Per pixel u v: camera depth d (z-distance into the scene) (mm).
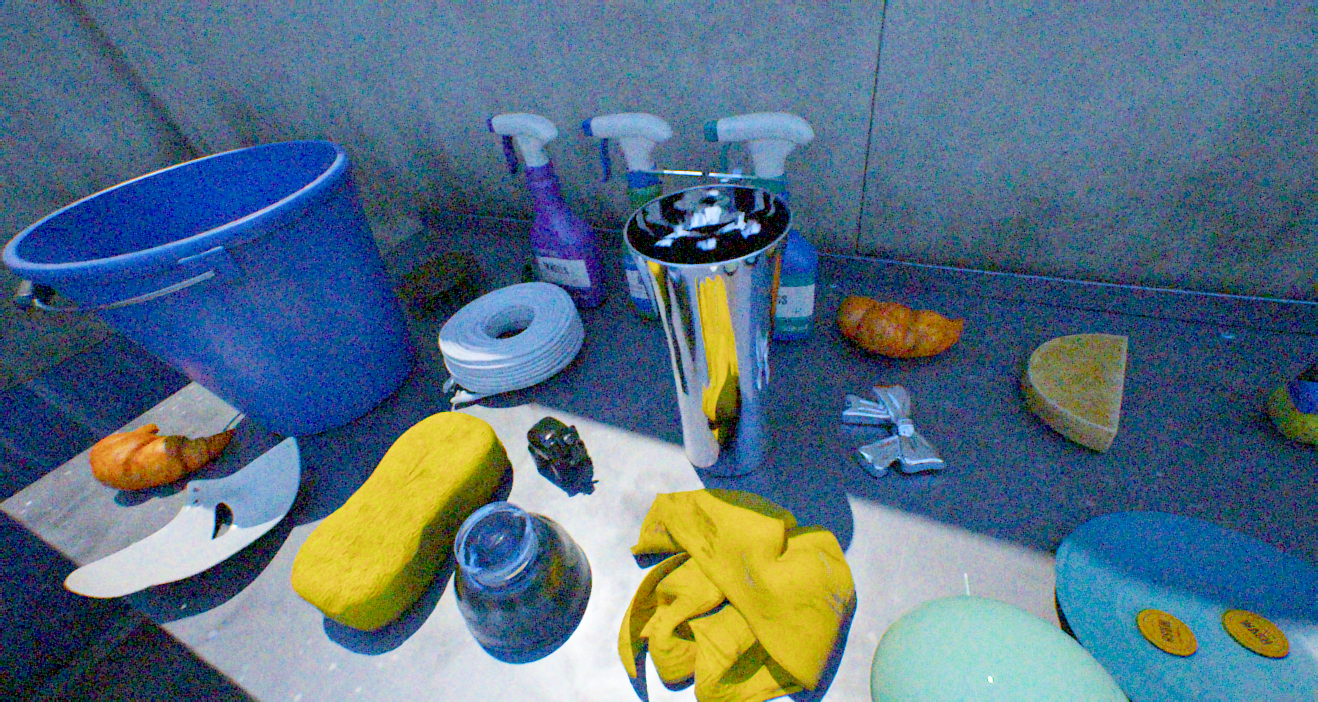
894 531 433
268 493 557
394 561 420
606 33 641
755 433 462
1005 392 521
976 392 526
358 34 814
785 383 575
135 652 1307
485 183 902
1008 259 605
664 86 652
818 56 557
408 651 421
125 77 1164
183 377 1348
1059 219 557
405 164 962
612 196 800
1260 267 515
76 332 1172
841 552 402
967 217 595
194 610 479
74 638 1282
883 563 415
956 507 440
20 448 1141
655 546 435
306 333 540
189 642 457
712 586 389
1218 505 413
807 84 579
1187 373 507
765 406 451
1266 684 330
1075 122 501
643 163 562
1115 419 446
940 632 277
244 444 635
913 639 284
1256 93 444
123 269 429
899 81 540
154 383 1301
